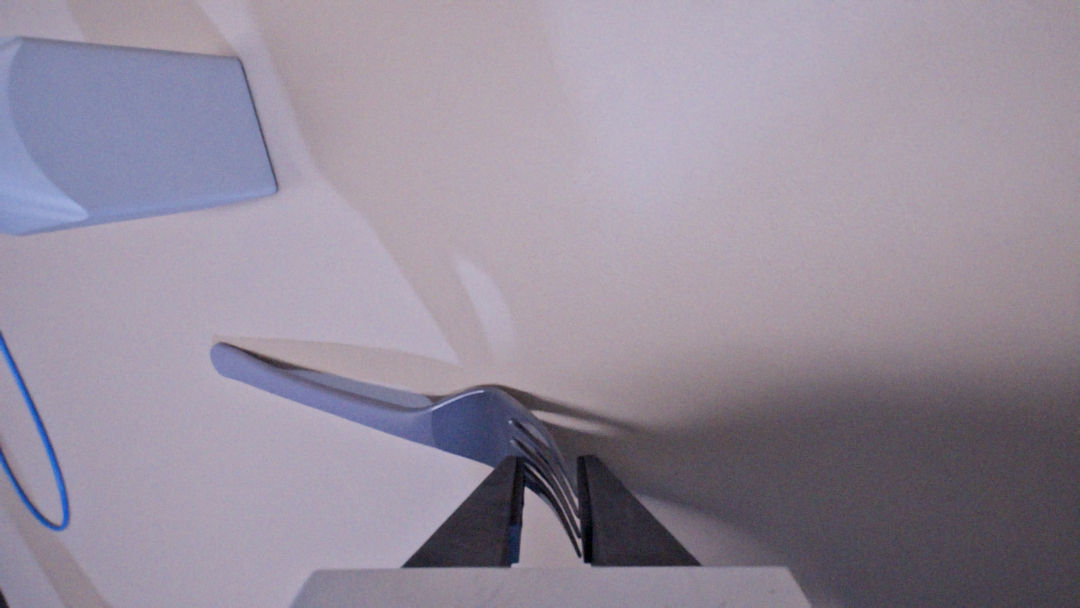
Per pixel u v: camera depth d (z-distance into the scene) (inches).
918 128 3.97
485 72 5.50
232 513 10.84
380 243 6.86
